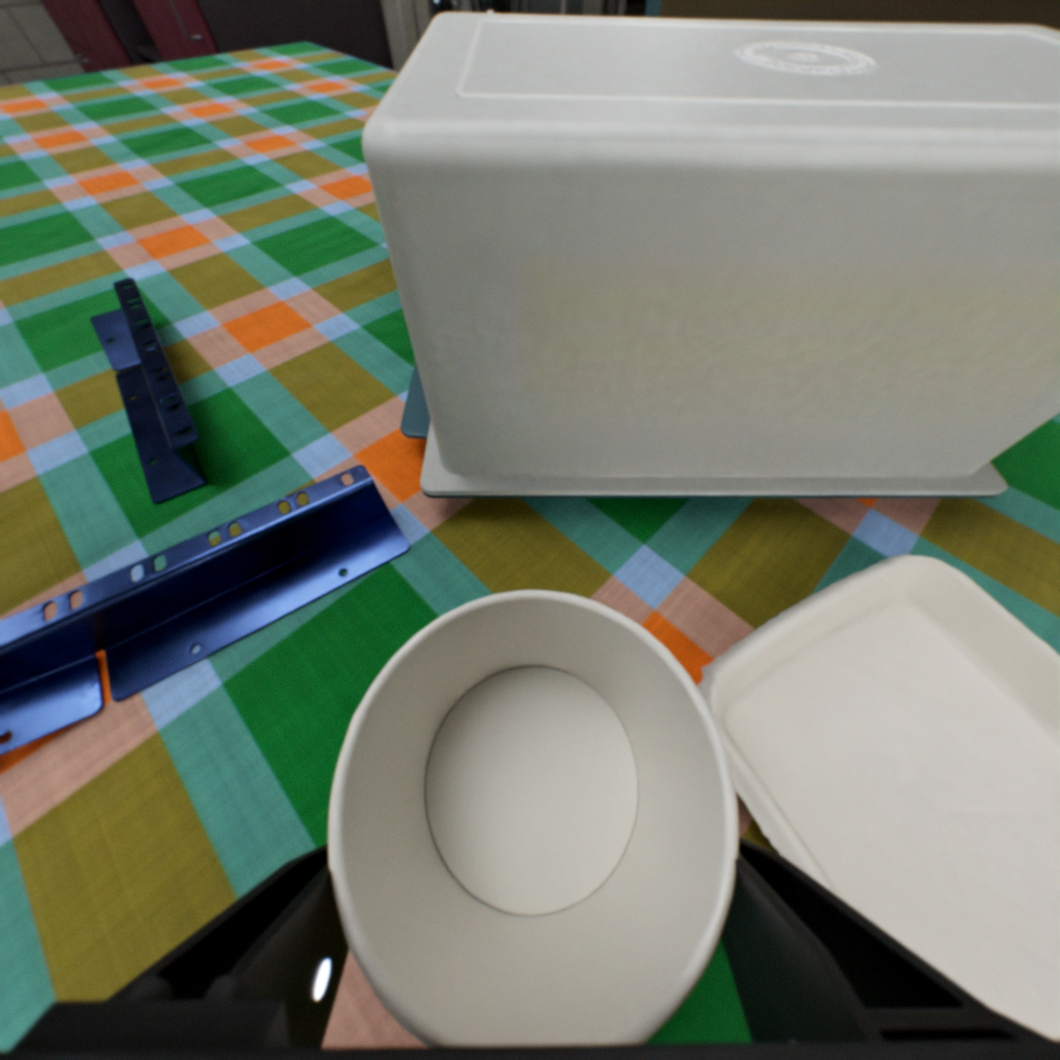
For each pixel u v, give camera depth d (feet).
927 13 1.122
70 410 0.774
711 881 0.276
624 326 0.419
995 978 0.386
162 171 1.384
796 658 0.540
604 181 0.317
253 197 1.285
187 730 0.491
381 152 0.304
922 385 0.486
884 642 0.554
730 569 0.616
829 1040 0.185
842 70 0.398
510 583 0.599
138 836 0.436
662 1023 0.233
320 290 1.007
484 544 0.633
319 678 0.524
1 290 0.986
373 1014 0.371
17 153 1.449
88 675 0.515
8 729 0.471
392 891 0.307
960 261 0.370
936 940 0.398
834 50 0.443
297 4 4.060
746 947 0.258
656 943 0.282
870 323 0.419
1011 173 0.316
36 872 0.420
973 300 0.400
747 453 0.584
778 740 0.489
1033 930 0.403
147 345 0.824
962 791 0.464
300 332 0.915
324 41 4.346
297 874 0.276
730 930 0.279
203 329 0.915
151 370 0.708
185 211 1.226
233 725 0.494
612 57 0.413
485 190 0.321
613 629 0.374
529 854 0.420
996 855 0.435
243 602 0.572
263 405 0.789
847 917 0.240
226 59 2.200
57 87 1.880
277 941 0.212
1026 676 0.506
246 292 0.998
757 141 0.304
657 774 0.408
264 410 0.782
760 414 0.522
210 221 1.194
